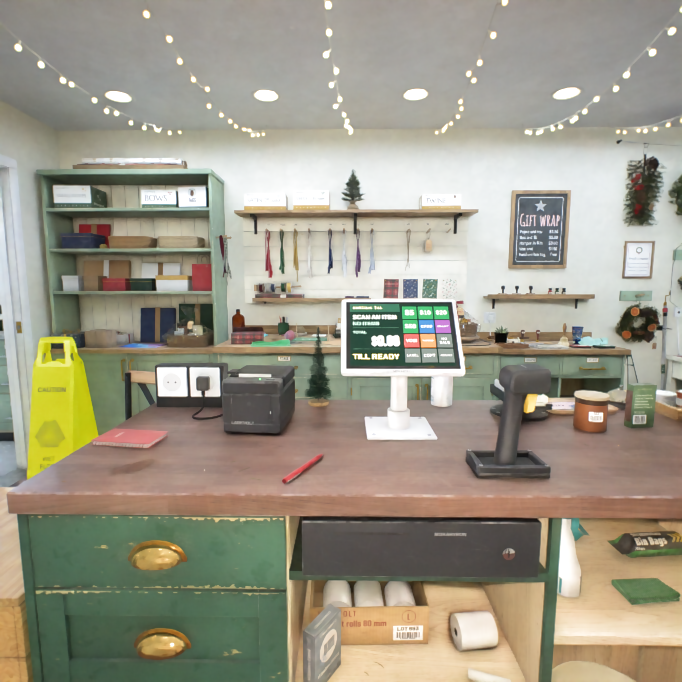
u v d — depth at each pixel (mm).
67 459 876
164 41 2073
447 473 809
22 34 2015
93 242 3113
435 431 1044
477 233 3300
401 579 771
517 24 1941
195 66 2308
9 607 883
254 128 3209
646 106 2823
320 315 3397
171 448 935
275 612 763
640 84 2516
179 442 971
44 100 2727
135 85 2525
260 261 3331
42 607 768
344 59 2238
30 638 776
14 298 2876
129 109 2865
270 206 3125
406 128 3211
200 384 1208
